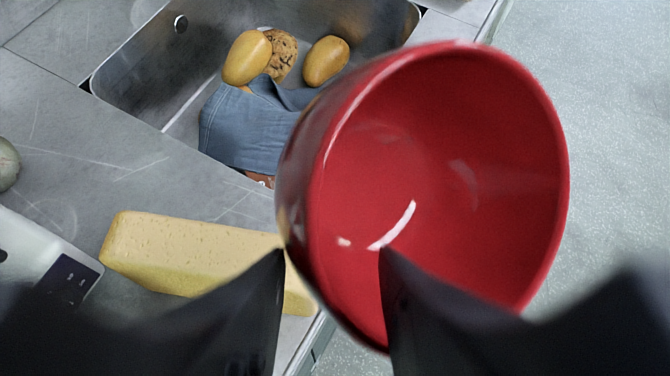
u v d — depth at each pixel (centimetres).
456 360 6.4
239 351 8.2
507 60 13.1
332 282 16.7
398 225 19.9
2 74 60.7
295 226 11.8
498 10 70.7
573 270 144.5
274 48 78.5
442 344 7.1
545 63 184.9
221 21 81.0
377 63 11.8
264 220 52.3
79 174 54.2
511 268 16.4
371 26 78.0
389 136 19.1
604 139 168.4
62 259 40.3
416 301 8.8
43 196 52.7
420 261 19.0
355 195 18.9
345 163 18.5
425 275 10.0
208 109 72.8
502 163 17.4
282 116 72.3
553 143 15.0
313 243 11.2
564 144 14.8
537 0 202.0
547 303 139.3
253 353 9.1
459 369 6.3
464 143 18.4
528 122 15.4
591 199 156.6
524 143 16.1
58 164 54.7
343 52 81.1
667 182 160.7
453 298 8.3
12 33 63.3
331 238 18.4
